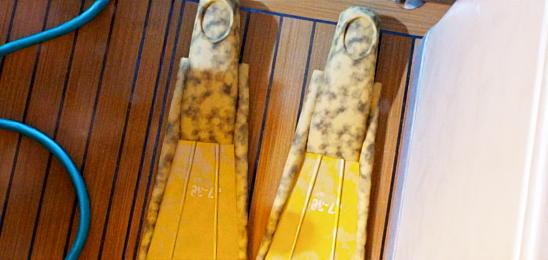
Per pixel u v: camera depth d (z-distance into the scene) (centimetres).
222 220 112.4
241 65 113.5
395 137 114.7
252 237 112.9
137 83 116.1
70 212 113.6
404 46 116.6
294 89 115.8
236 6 111.6
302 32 117.0
